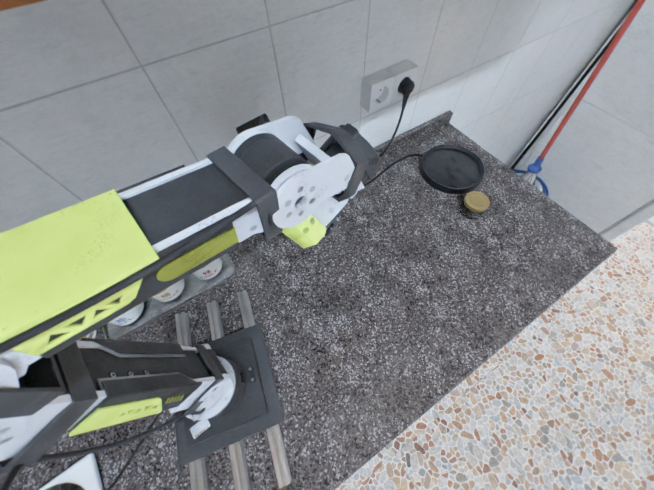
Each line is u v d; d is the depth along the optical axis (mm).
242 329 597
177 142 486
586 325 1449
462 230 709
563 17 865
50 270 146
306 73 524
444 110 883
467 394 1305
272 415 494
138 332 598
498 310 605
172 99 432
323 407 521
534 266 655
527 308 606
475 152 847
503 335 579
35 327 123
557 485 1136
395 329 590
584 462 1171
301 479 470
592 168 1393
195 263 182
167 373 303
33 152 385
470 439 1219
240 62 446
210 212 182
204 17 379
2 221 427
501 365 1363
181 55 396
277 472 459
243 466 465
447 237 700
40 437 191
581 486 1133
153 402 277
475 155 811
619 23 1122
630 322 1452
